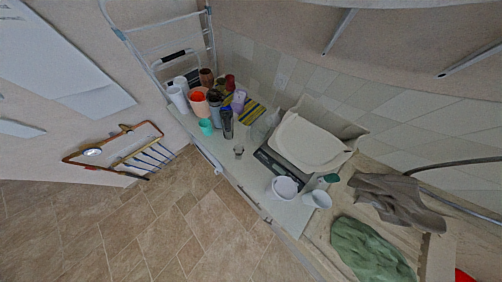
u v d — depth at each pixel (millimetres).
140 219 1295
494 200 534
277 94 790
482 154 472
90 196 1426
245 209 1316
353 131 449
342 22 445
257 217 1279
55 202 1416
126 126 922
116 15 668
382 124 540
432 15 378
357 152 551
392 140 557
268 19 590
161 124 1181
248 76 873
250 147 689
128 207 1354
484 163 483
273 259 1127
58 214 1361
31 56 552
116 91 770
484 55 378
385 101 495
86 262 1176
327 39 494
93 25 646
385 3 265
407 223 518
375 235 463
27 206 1414
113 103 795
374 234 465
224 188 1428
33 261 1214
